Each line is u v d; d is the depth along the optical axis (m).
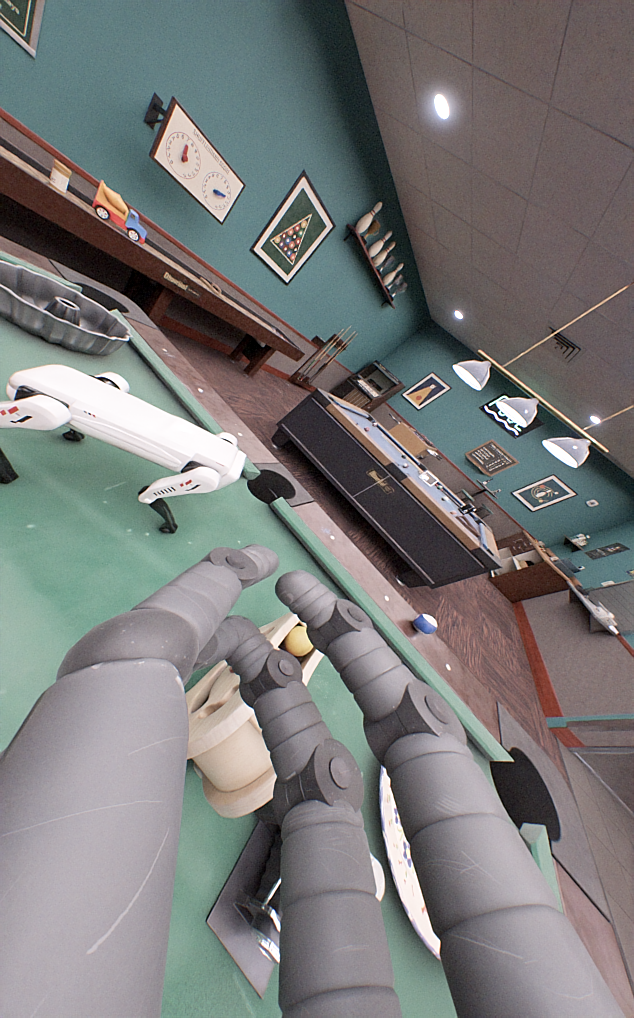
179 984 0.214
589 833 1.683
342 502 2.861
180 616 0.050
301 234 2.959
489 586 4.131
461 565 2.067
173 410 0.777
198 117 1.923
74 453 0.482
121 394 0.390
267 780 0.222
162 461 0.396
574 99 1.351
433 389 5.943
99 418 0.343
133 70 1.649
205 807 0.287
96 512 0.433
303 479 2.656
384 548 2.717
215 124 1.988
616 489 4.897
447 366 5.750
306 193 2.637
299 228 2.895
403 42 1.716
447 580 2.132
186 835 0.267
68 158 1.825
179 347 3.029
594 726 2.117
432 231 3.144
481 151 1.925
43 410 0.296
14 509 0.366
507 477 5.620
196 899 0.245
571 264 2.140
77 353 0.684
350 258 3.517
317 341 4.666
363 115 2.321
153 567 0.429
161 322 3.118
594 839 1.674
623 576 3.587
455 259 3.268
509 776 0.633
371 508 2.317
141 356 0.866
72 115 1.689
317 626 0.088
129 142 1.882
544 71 1.348
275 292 3.457
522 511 5.608
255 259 2.978
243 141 2.131
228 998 0.222
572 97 1.351
